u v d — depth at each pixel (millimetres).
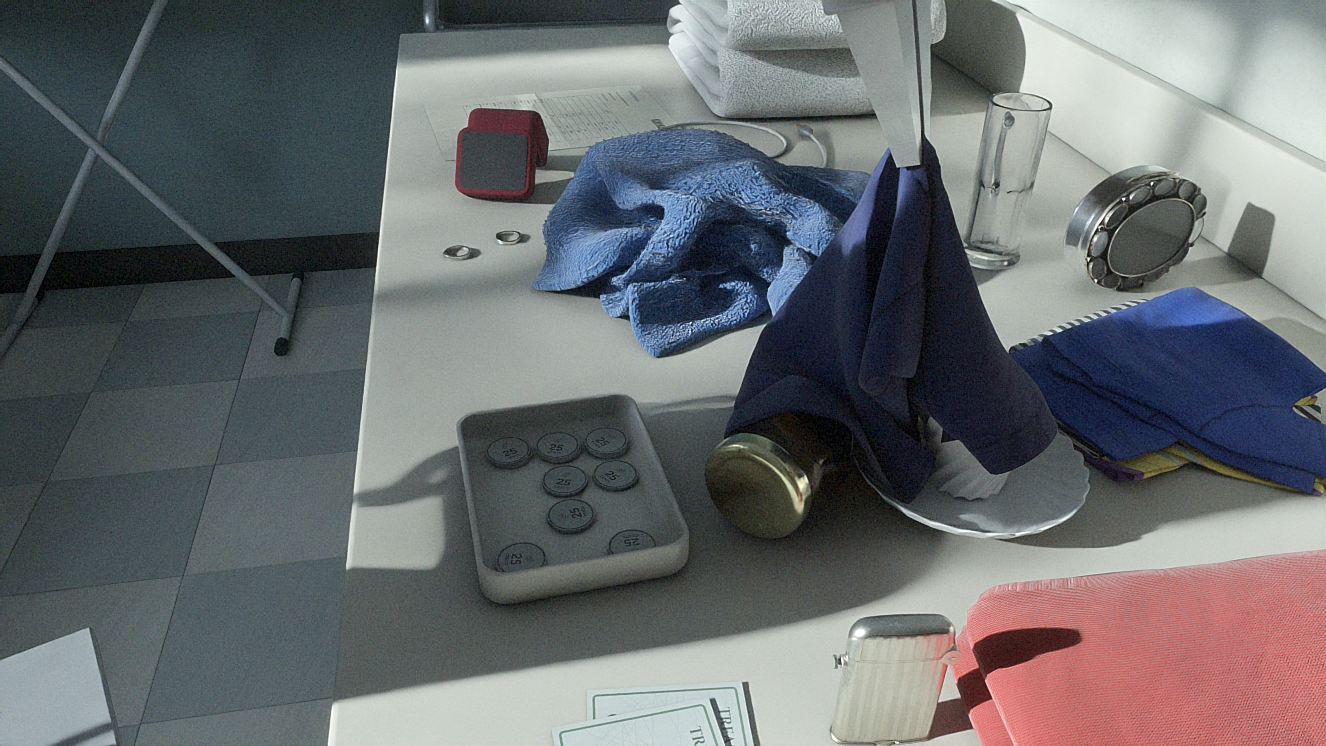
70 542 1763
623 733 398
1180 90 827
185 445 2000
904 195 457
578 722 405
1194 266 756
